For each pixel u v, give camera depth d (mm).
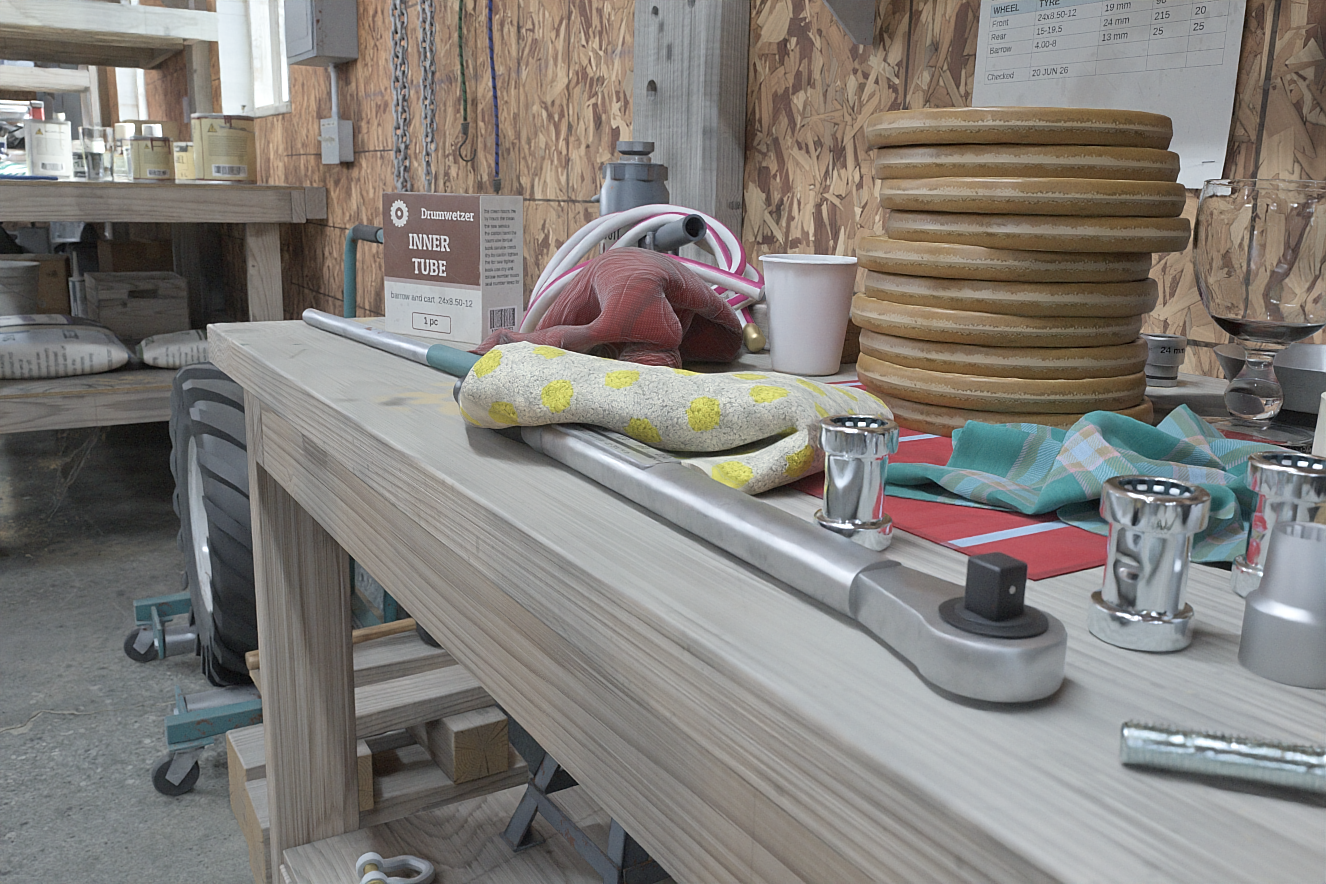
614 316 769
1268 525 397
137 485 3767
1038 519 495
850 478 440
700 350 894
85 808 1843
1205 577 427
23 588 2810
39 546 3129
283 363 869
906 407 674
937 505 513
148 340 3361
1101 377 645
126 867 1689
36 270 3822
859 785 294
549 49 1923
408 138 2336
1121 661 348
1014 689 308
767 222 1441
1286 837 253
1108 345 648
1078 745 294
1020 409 634
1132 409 657
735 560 433
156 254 4420
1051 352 634
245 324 1094
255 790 1647
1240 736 274
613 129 1759
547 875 1138
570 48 1857
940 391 647
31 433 4480
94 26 4064
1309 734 303
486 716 1700
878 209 1263
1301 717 313
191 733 1868
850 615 367
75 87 6972
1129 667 343
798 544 392
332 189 3155
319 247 3332
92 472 3917
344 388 771
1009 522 489
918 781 276
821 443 444
